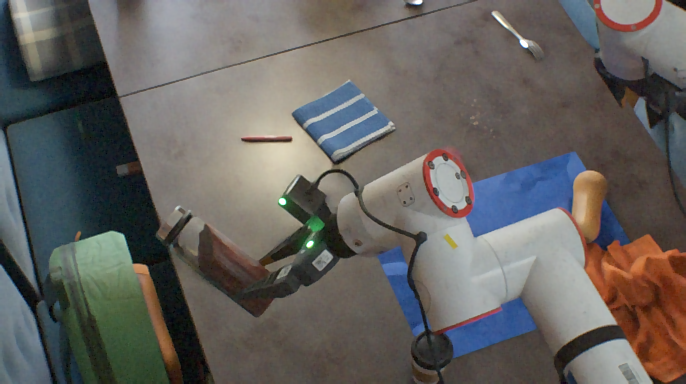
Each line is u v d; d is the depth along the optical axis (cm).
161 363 167.1
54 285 158.0
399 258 175.5
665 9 116.8
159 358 166.1
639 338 164.9
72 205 213.4
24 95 230.7
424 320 117.2
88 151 221.2
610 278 167.0
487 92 196.1
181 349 195.4
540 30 205.3
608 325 107.8
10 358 158.1
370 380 163.0
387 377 163.4
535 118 192.7
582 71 199.4
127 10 207.4
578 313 108.4
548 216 115.3
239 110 193.1
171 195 182.4
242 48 201.8
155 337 164.2
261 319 168.9
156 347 164.7
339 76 197.9
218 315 169.2
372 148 188.5
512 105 194.4
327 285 172.6
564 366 108.3
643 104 218.2
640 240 177.7
